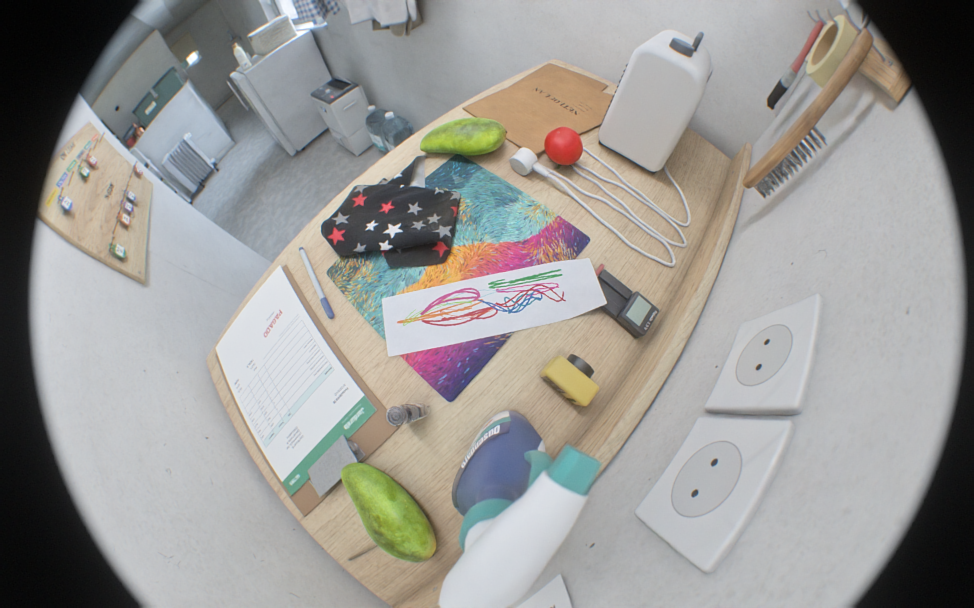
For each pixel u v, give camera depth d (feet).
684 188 1.345
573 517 0.219
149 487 0.271
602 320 1.115
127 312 0.576
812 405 0.237
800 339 0.321
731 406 0.423
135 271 0.713
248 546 0.513
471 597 0.188
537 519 0.217
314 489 0.884
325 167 5.102
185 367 0.902
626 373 1.047
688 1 0.747
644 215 1.276
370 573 0.770
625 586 0.298
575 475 0.238
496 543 0.221
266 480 0.928
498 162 1.378
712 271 0.934
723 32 0.776
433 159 1.396
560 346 1.086
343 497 0.890
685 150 1.457
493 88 1.624
